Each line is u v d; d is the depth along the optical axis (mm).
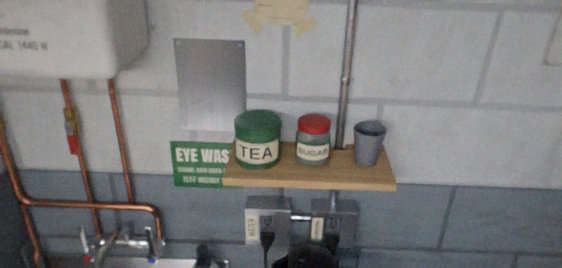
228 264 1116
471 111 911
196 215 1059
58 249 1120
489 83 880
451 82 880
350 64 846
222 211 1052
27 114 931
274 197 1020
